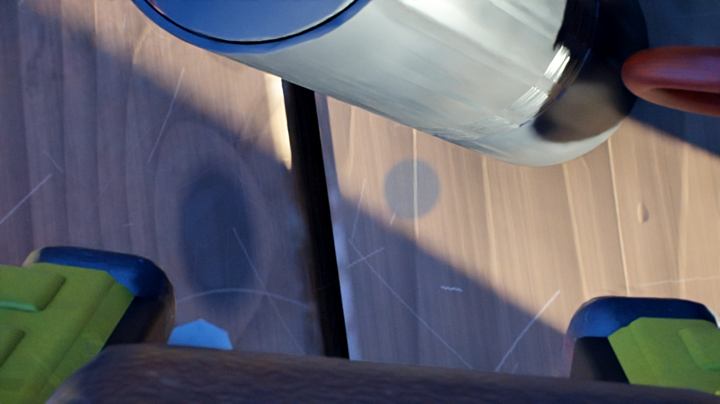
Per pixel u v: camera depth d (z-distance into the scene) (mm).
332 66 231
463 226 373
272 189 390
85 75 411
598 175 362
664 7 360
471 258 371
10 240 415
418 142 378
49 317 128
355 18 215
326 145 387
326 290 395
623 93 347
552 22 280
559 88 307
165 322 137
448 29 240
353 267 381
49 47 415
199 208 397
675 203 356
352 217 382
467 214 373
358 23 217
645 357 131
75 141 410
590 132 347
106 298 133
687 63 280
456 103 276
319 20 215
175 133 400
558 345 363
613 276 360
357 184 383
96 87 409
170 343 52
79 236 408
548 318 364
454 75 260
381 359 377
